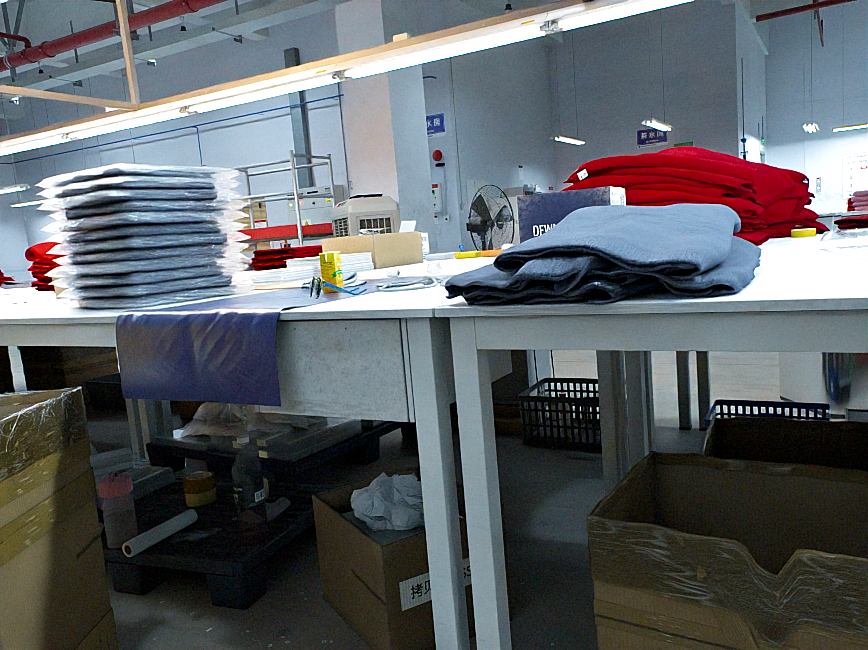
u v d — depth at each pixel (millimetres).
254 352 1457
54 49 9035
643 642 1271
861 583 1066
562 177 12596
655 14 11458
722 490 1554
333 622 1954
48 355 5129
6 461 1493
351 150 7941
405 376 1338
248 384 1476
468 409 1275
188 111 4541
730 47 11003
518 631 1835
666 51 11457
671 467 1604
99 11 9834
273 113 10747
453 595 1355
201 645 1901
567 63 12258
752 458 2071
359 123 7836
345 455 3339
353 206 6846
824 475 1440
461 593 1382
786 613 1130
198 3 7764
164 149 11998
